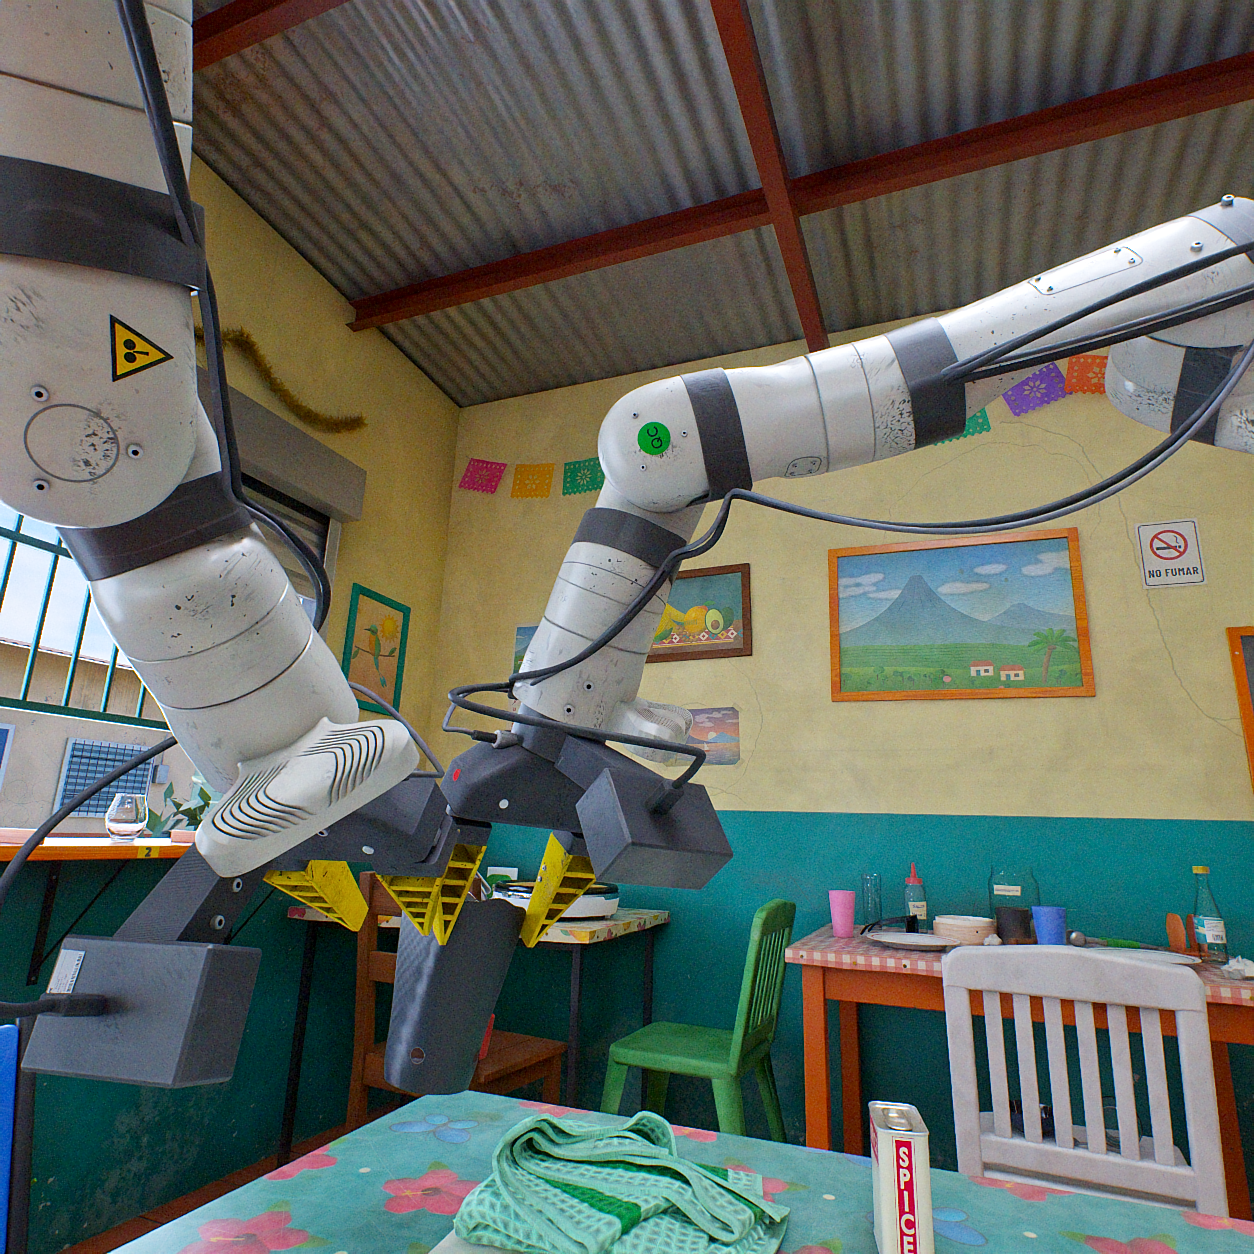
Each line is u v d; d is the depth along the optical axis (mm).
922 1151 506
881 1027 2446
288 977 2572
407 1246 505
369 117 2321
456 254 2822
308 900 458
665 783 377
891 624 2734
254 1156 2405
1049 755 2456
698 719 2917
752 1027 2178
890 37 2024
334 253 2837
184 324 251
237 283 2572
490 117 2283
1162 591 2451
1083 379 2662
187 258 242
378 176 2503
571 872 520
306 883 439
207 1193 2200
